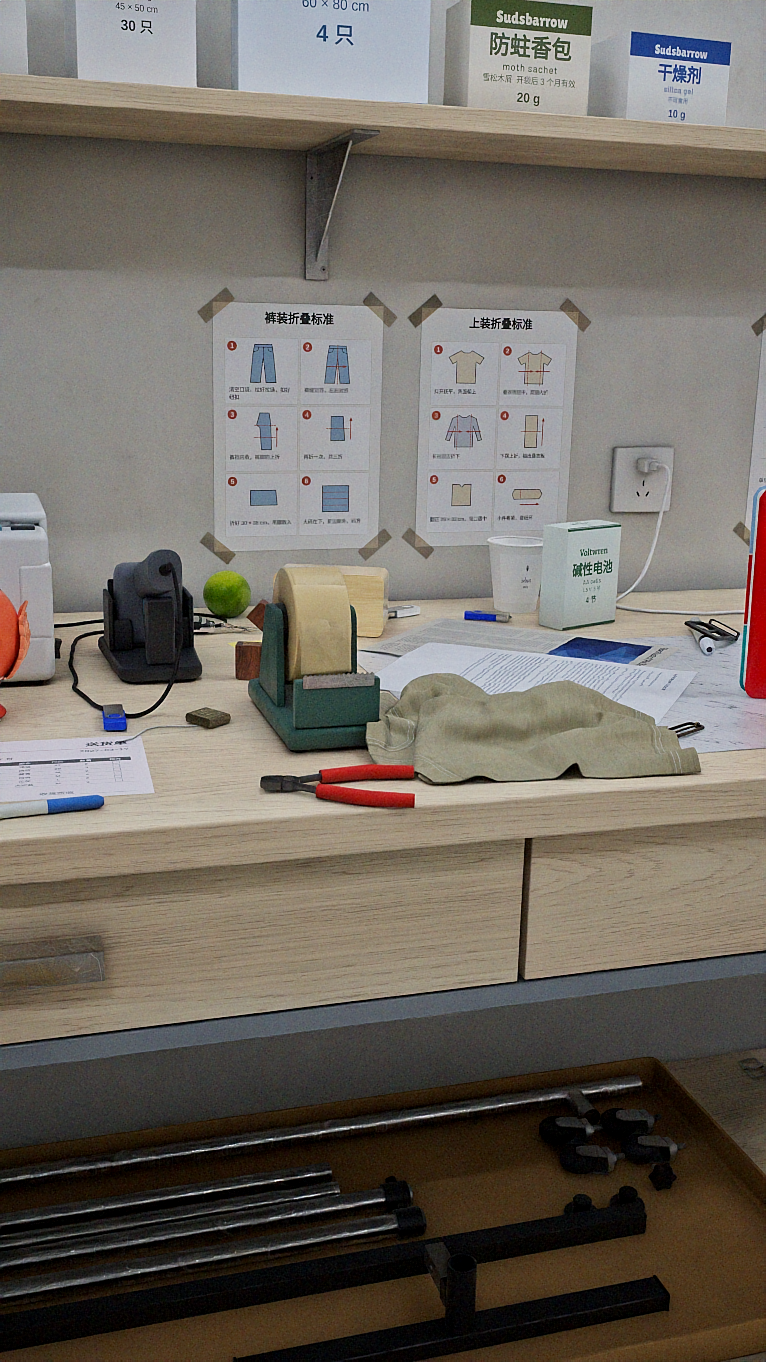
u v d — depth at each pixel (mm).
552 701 1164
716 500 1857
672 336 1778
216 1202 1585
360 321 1654
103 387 1587
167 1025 1029
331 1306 1453
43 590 1274
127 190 1541
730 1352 1391
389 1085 1942
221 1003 1033
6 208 1509
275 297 1618
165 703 1252
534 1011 1982
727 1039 2098
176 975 1017
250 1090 1878
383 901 1051
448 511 1748
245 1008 1040
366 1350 1364
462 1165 1702
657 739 1151
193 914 1008
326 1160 1705
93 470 1607
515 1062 1994
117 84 1290
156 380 1602
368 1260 1488
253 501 1671
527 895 1092
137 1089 1828
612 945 1124
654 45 1498
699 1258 1542
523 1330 1407
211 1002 1031
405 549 1745
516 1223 1555
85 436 1595
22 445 1577
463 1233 1536
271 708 1171
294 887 1026
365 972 1063
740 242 1772
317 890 1033
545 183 1678
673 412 1806
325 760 1100
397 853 1044
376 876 1044
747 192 1758
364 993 1067
